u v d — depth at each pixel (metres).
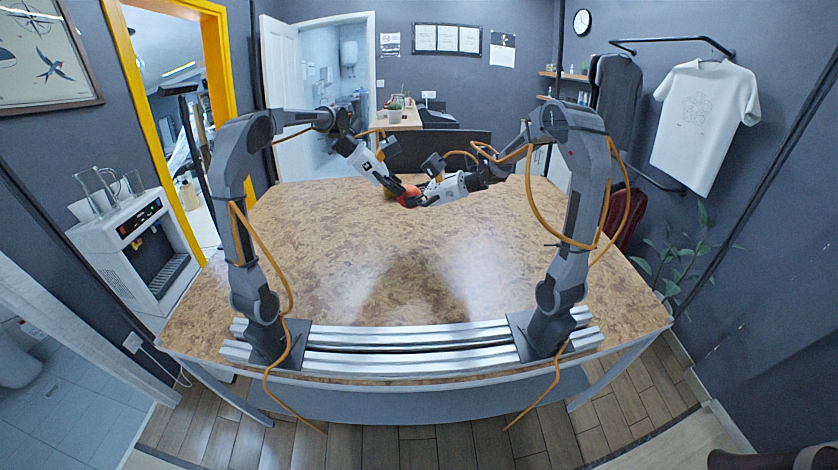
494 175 0.545
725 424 0.580
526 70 2.443
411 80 2.500
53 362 0.655
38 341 0.709
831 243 0.299
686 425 0.667
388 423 0.774
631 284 0.626
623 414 0.834
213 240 2.092
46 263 0.327
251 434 0.781
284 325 0.414
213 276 0.644
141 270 0.600
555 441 0.812
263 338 0.371
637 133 1.394
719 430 0.582
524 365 0.452
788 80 0.367
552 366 0.453
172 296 0.685
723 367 0.659
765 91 0.457
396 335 0.497
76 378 0.647
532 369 0.451
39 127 0.284
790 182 0.432
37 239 0.304
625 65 1.117
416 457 0.813
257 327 0.371
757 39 0.422
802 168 0.384
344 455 0.794
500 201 1.053
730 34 0.517
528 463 0.747
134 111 0.628
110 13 0.387
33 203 0.152
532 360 0.424
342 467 0.744
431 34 2.179
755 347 0.526
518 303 0.605
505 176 0.540
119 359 0.532
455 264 0.730
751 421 0.477
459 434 0.906
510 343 0.510
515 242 0.816
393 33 2.159
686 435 0.628
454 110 2.731
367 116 3.991
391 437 0.892
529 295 0.625
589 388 0.796
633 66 1.086
